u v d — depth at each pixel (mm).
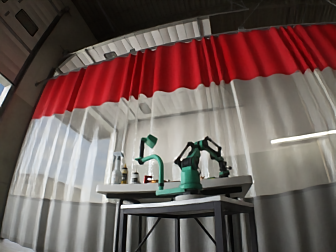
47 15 3689
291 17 4703
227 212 892
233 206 623
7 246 1738
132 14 5298
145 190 1038
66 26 4475
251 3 4886
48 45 3836
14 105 2907
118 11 5172
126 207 760
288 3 4618
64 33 4398
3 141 2608
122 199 1167
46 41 3771
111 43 3993
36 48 3403
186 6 4694
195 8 5117
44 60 3712
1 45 2567
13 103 2887
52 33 3960
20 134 2981
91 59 4298
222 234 494
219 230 505
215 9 5119
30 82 3312
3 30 2585
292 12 4558
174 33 3822
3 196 2417
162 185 924
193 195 780
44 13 3590
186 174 858
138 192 1077
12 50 2811
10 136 2762
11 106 2839
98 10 5090
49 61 3867
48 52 3837
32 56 3371
